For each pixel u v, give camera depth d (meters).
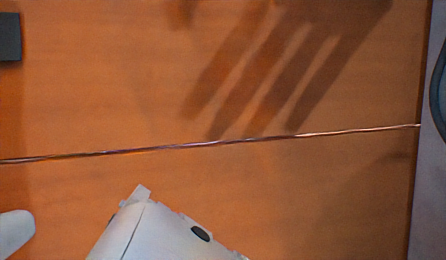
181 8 0.287
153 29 0.281
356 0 0.346
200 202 0.317
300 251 0.364
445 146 0.326
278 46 0.323
